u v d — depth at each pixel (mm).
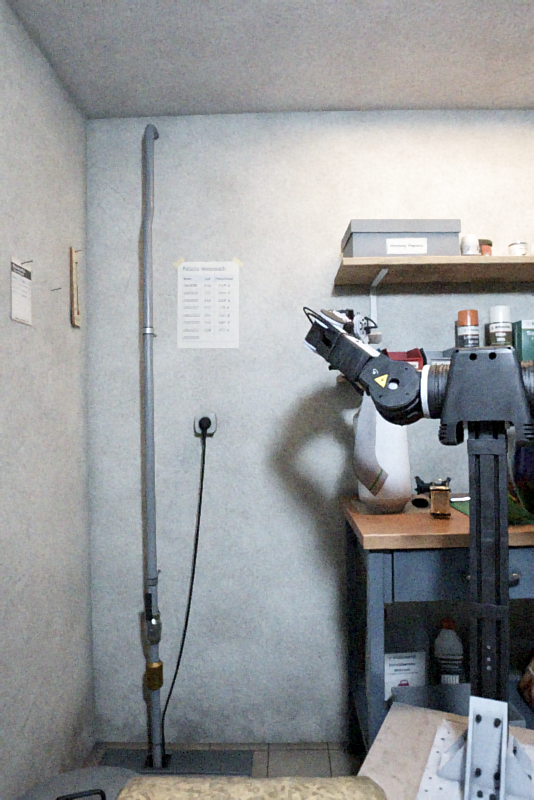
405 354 1731
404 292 1781
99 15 1315
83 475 1743
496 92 1684
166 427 1787
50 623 1464
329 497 1774
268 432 1781
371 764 964
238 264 1791
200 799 624
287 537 1774
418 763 962
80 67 1523
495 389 850
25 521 1341
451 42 1443
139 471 1787
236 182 1797
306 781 661
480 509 895
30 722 1323
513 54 1491
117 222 1802
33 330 1407
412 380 928
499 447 872
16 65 1308
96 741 1773
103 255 1801
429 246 1550
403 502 1444
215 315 1790
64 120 1614
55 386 1540
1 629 1207
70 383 1651
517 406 835
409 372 936
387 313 1781
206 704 1769
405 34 1411
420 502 1535
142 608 1779
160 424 1788
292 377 1783
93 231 1803
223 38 1419
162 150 1804
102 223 1803
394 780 918
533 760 940
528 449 1293
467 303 1777
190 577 1778
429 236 1550
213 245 1795
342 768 1623
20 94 1332
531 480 1281
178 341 1791
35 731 1347
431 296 1779
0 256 1240
